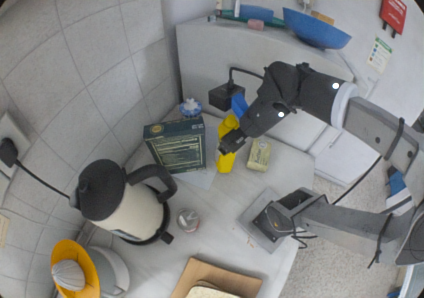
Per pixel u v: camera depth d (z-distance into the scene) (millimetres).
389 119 69
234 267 328
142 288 281
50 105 188
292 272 919
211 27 349
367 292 524
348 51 527
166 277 307
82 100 262
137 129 489
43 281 149
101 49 244
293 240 359
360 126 100
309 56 290
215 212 413
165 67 482
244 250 353
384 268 607
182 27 377
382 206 1107
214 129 578
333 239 150
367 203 1175
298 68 162
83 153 314
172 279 305
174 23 411
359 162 1007
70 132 259
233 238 373
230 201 431
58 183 253
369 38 369
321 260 936
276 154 520
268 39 312
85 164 329
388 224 79
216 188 453
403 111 449
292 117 459
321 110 139
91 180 220
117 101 364
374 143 88
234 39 353
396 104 476
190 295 248
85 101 271
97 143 350
